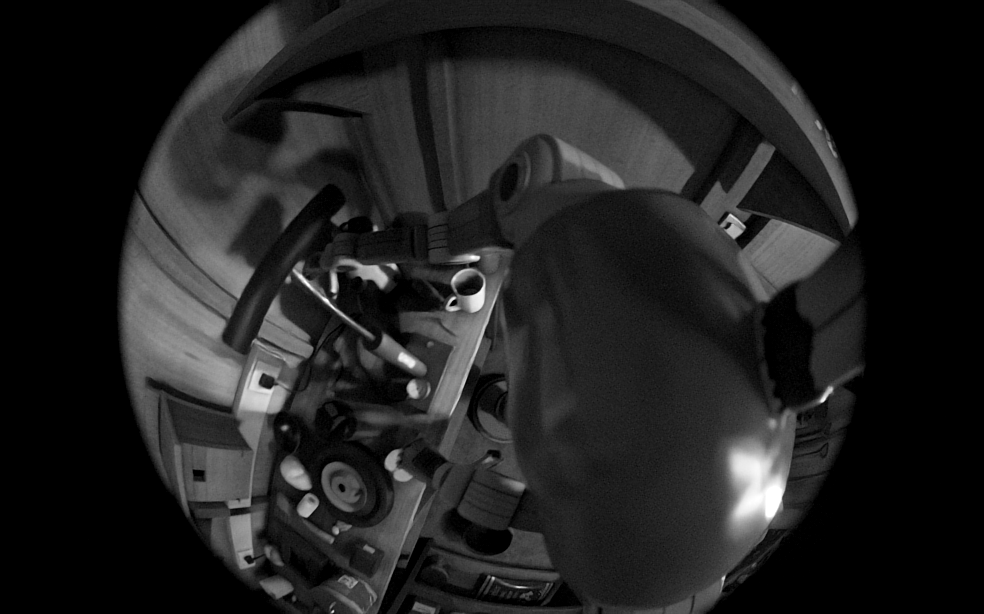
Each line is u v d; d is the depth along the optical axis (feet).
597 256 0.191
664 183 1.165
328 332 1.847
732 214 1.003
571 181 0.342
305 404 1.509
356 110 1.030
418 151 1.624
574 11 0.196
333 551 0.825
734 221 1.009
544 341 0.229
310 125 1.005
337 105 0.859
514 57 0.798
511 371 0.314
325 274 1.848
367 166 1.731
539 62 0.793
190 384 0.461
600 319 0.176
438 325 1.921
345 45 0.356
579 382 0.175
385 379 1.688
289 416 1.324
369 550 0.873
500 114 1.191
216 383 0.727
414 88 1.088
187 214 0.346
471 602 1.214
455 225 0.868
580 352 0.183
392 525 1.109
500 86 1.003
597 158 1.252
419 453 0.801
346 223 1.422
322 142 1.209
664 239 0.169
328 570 0.652
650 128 0.897
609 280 0.178
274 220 1.105
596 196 0.217
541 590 1.805
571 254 0.211
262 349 1.150
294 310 1.553
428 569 1.944
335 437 0.820
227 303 0.787
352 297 2.027
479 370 3.921
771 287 1.123
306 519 0.919
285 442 1.194
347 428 0.854
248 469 0.584
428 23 0.387
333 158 1.408
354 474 1.172
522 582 1.994
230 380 0.876
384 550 0.962
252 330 0.338
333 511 0.984
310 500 1.045
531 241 0.267
